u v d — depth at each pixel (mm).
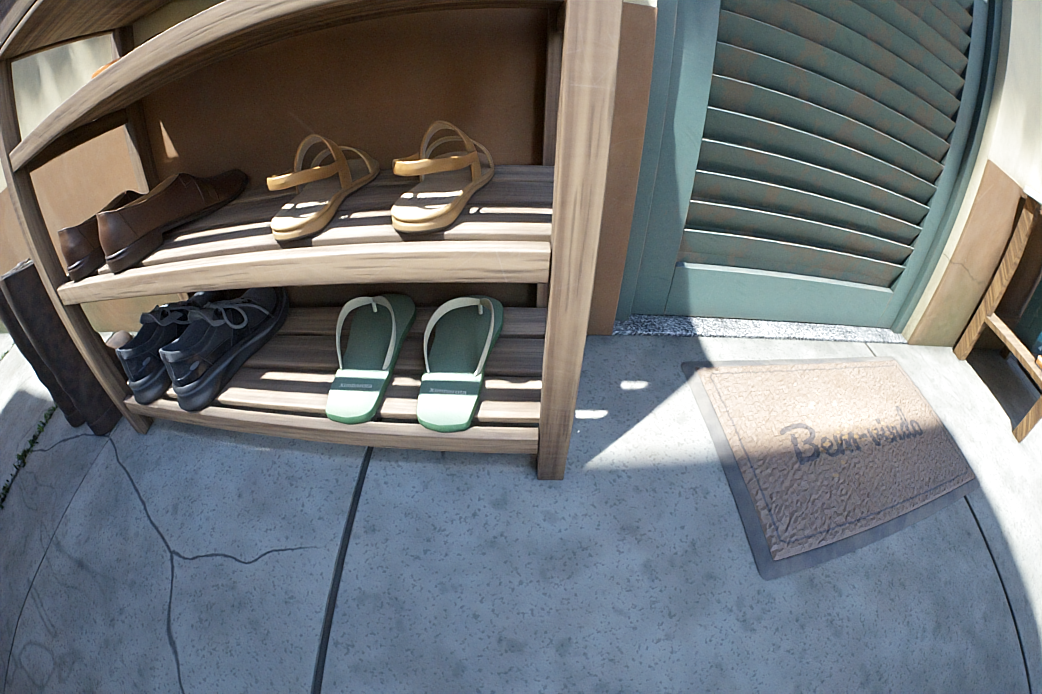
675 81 486
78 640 173
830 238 653
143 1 210
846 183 567
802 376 642
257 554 372
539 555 416
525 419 468
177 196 339
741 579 381
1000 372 679
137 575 293
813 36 409
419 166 275
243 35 239
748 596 363
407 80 436
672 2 392
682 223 643
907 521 396
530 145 506
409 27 387
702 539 427
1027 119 299
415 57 416
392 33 390
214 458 467
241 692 236
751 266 716
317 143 481
